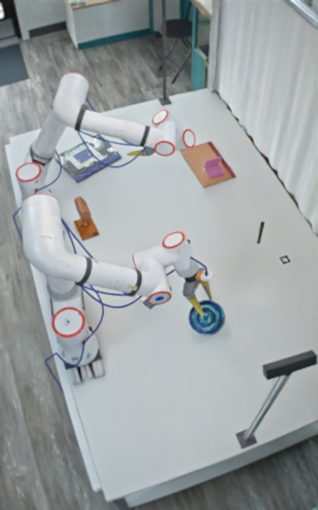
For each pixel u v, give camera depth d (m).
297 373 1.742
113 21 4.176
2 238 3.024
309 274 1.992
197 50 3.469
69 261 1.314
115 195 2.260
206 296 1.942
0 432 2.308
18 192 2.290
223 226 2.145
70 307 1.639
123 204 2.227
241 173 2.332
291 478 2.159
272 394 1.177
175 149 1.974
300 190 2.163
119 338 1.841
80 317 1.617
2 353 2.566
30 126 3.655
